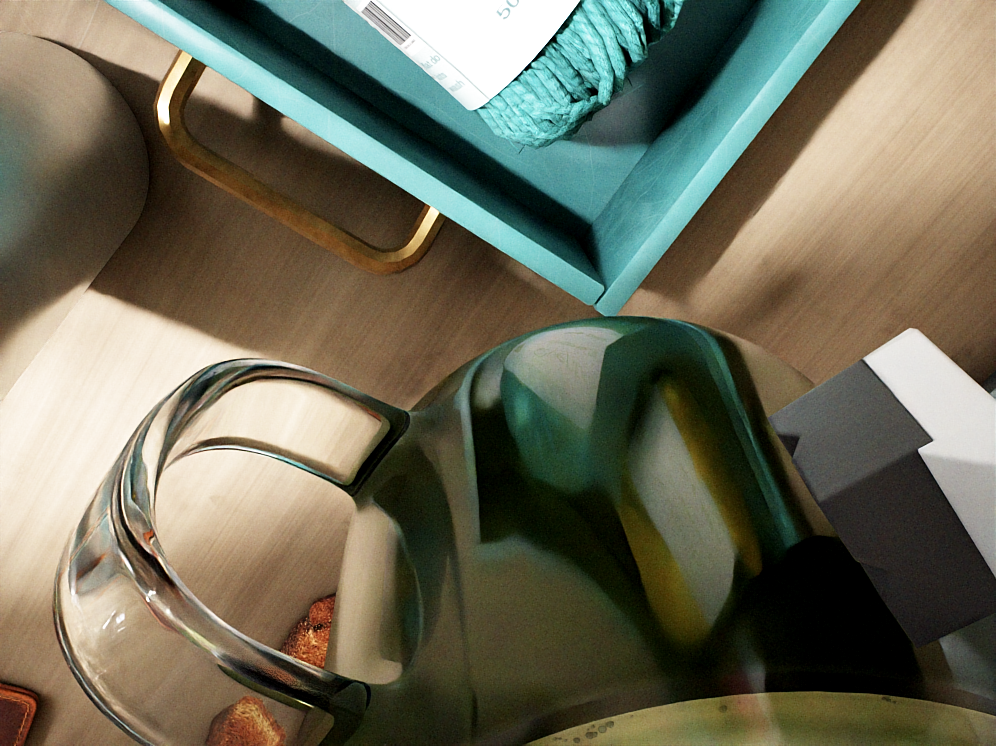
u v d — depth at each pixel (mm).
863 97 307
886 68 303
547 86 225
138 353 323
